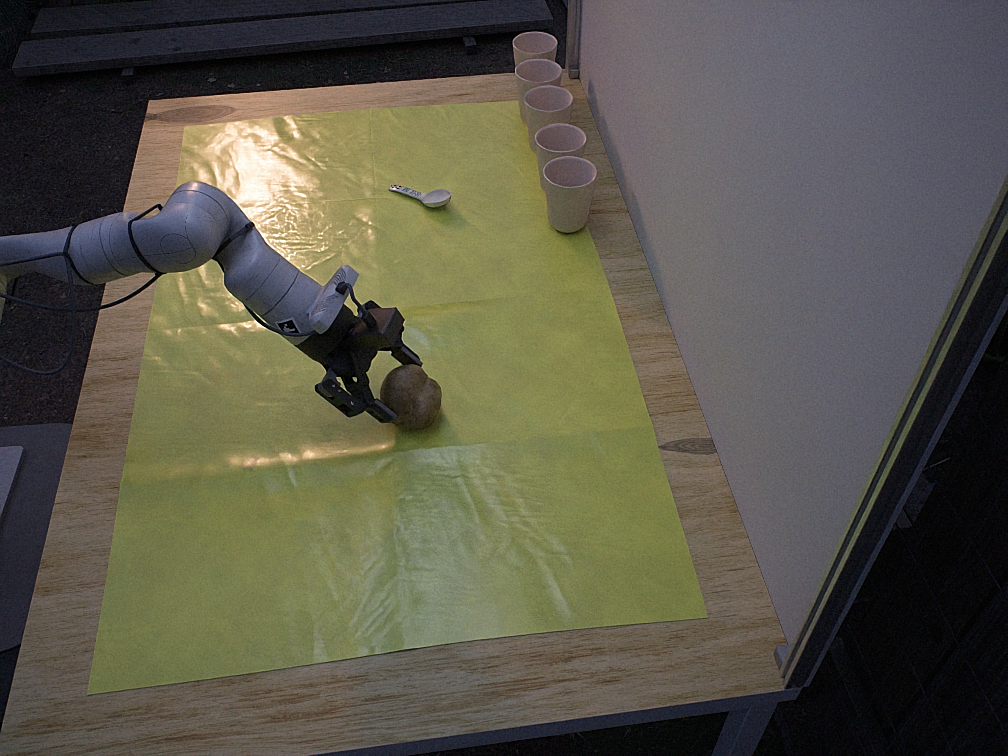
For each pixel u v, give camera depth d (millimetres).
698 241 1130
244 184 1528
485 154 1582
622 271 1375
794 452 899
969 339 580
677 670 952
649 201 1338
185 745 904
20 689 944
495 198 1497
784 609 970
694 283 1164
